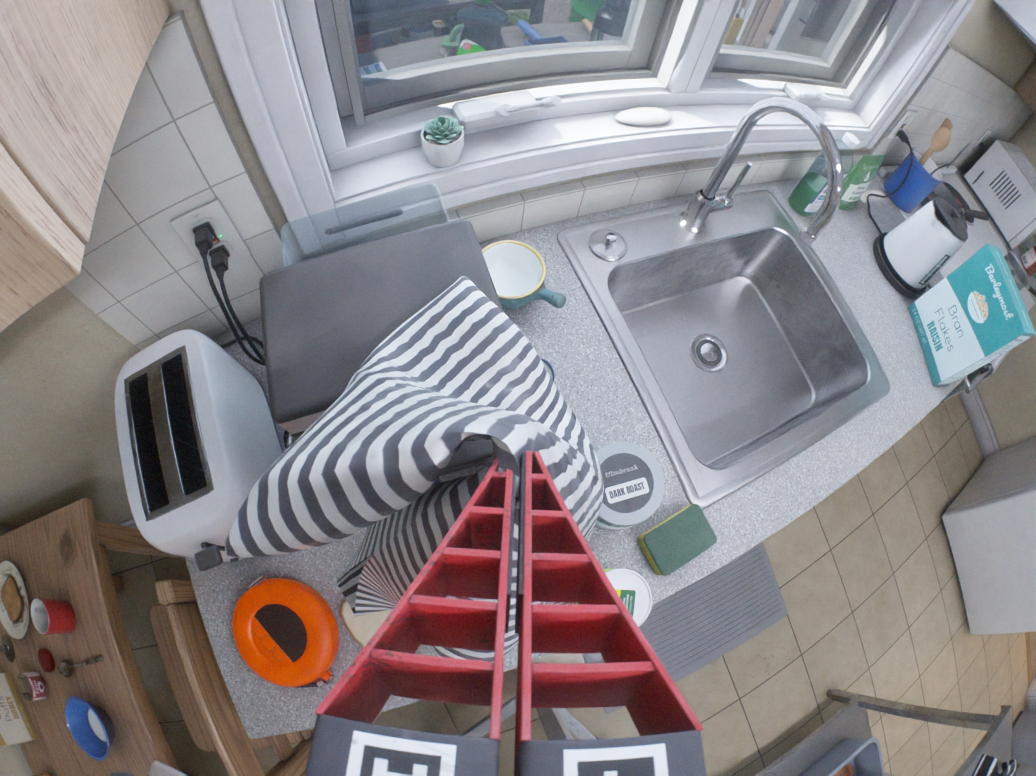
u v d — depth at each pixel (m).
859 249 0.872
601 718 1.280
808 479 0.669
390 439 0.148
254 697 0.486
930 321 0.762
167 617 0.871
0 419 0.493
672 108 0.704
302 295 0.343
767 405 0.896
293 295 0.342
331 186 0.542
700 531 0.596
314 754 0.059
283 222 0.558
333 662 0.523
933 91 0.679
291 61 0.355
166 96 0.295
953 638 1.395
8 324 0.119
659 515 0.632
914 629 1.417
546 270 0.754
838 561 1.517
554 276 0.751
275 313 0.335
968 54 0.557
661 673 0.078
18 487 0.689
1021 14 0.289
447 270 0.360
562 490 0.186
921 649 1.381
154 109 0.299
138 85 0.264
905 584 1.491
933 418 1.796
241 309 0.644
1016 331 0.522
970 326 0.645
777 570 1.494
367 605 0.313
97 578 0.635
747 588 1.463
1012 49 0.506
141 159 0.337
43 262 0.113
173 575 1.288
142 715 0.554
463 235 0.373
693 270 0.892
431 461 0.138
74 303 0.446
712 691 1.327
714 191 0.722
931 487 1.662
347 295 0.346
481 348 0.332
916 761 1.159
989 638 1.384
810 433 0.694
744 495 0.652
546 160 0.648
